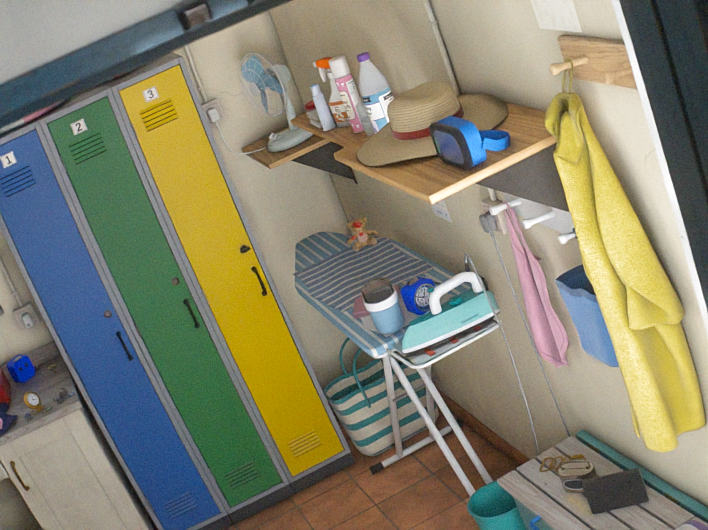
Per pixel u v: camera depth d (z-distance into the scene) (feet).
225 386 12.654
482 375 12.278
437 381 14.169
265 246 14.168
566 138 7.081
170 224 12.157
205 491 12.635
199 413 12.522
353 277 11.935
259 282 12.744
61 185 11.495
